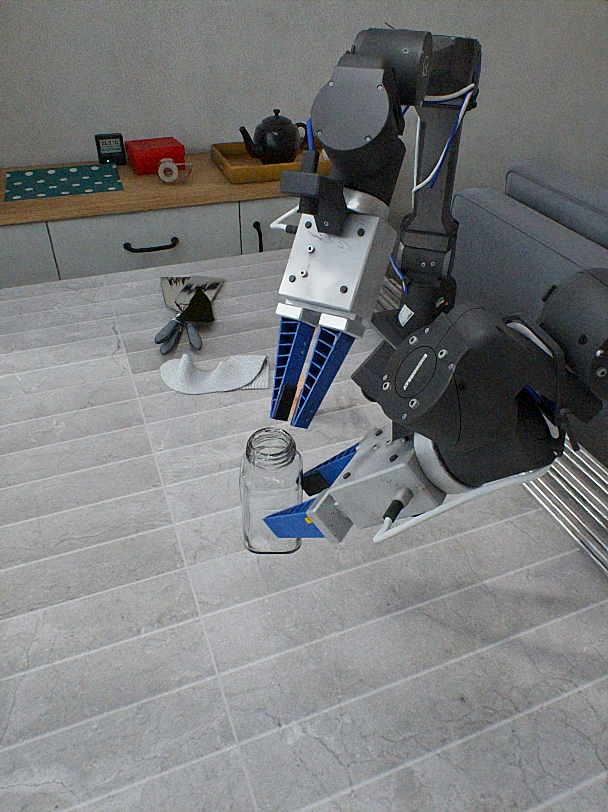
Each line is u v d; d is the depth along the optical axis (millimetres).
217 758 501
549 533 702
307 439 829
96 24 1665
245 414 871
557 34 2130
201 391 908
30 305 1121
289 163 1696
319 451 810
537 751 510
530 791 485
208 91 1858
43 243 1549
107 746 507
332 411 880
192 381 920
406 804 476
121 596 625
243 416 867
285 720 527
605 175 2559
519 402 352
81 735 514
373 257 491
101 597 624
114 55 1721
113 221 1577
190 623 601
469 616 613
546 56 2163
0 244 1515
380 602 624
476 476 370
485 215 1702
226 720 526
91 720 524
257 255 1317
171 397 900
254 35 1812
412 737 517
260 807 473
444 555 674
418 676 561
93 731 517
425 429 325
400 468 384
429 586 641
